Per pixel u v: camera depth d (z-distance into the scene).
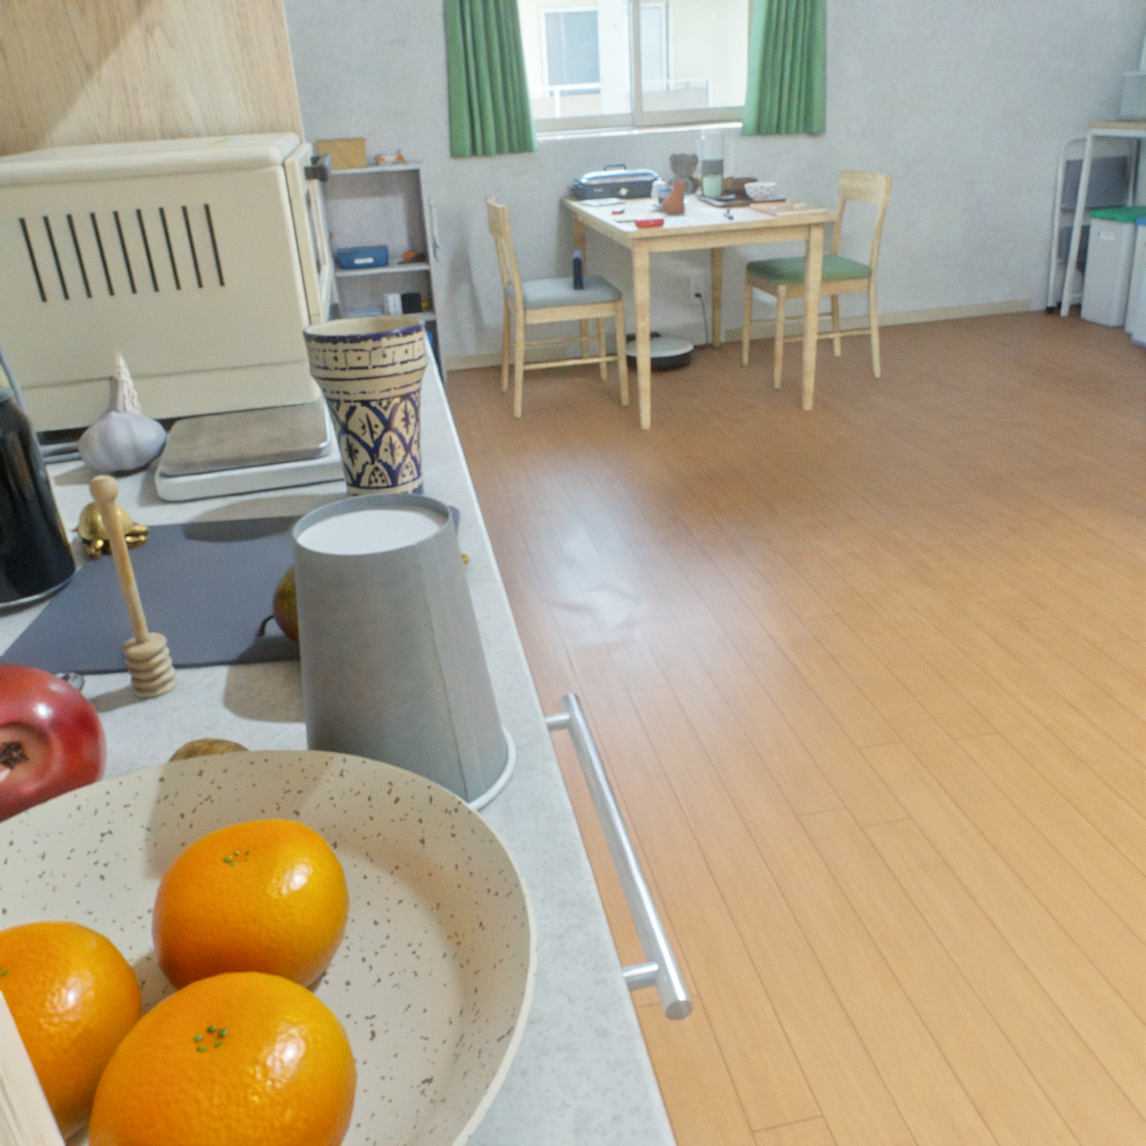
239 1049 0.246
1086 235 4.881
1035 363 4.192
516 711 0.467
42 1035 0.259
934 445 3.368
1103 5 4.515
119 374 0.823
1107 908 1.514
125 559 0.471
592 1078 0.293
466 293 4.491
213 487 0.735
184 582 0.606
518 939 0.290
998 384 3.953
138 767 0.443
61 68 1.069
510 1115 0.284
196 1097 0.236
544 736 0.449
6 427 0.557
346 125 4.123
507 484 3.256
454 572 0.383
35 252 0.813
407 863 0.345
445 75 4.118
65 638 0.550
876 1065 1.298
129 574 0.475
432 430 0.859
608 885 1.613
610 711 2.056
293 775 0.371
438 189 4.291
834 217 3.442
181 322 0.856
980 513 2.847
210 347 0.869
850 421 3.642
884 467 3.210
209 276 0.846
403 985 0.316
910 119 4.557
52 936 0.284
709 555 2.695
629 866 0.468
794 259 4.154
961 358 4.323
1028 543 2.656
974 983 1.404
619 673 2.186
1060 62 4.582
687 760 1.896
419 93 4.127
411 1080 0.282
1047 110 4.661
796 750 1.905
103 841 0.356
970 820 1.704
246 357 0.878
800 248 4.702
